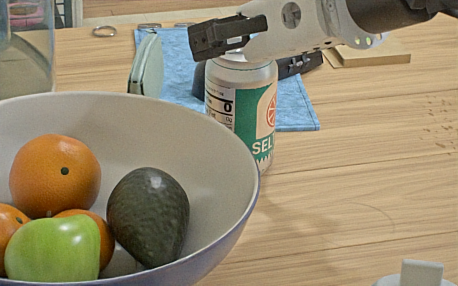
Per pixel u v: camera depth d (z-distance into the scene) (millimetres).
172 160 968
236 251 945
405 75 1258
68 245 798
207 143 948
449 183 1052
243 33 891
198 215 918
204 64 1183
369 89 1225
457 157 1096
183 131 966
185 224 880
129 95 984
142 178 881
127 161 980
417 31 1370
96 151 987
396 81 1244
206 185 937
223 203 909
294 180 1050
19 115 975
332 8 858
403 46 1302
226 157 927
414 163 1083
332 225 983
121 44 1315
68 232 803
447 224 989
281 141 1116
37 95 979
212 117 1020
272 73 1004
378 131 1139
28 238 801
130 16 3349
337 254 944
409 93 1219
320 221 989
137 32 1337
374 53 1282
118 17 3340
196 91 1184
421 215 1001
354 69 1269
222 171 929
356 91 1220
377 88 1227
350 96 1208
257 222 985
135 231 861
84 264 804
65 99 985
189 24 1368
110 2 3444
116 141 988
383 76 1255
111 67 1259
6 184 954
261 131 1020
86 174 905
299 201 1017
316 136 1127
